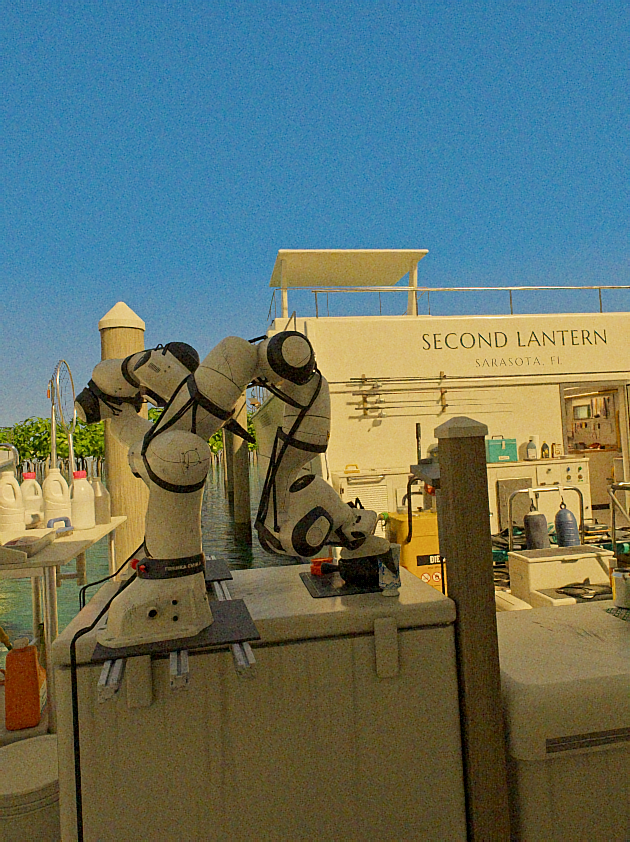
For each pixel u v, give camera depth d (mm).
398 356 6915
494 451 6650
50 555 2052
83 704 1252
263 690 1314
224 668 1303
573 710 1410
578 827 1422
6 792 1550
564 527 4670
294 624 1332
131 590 1143
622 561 5439
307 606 1413
